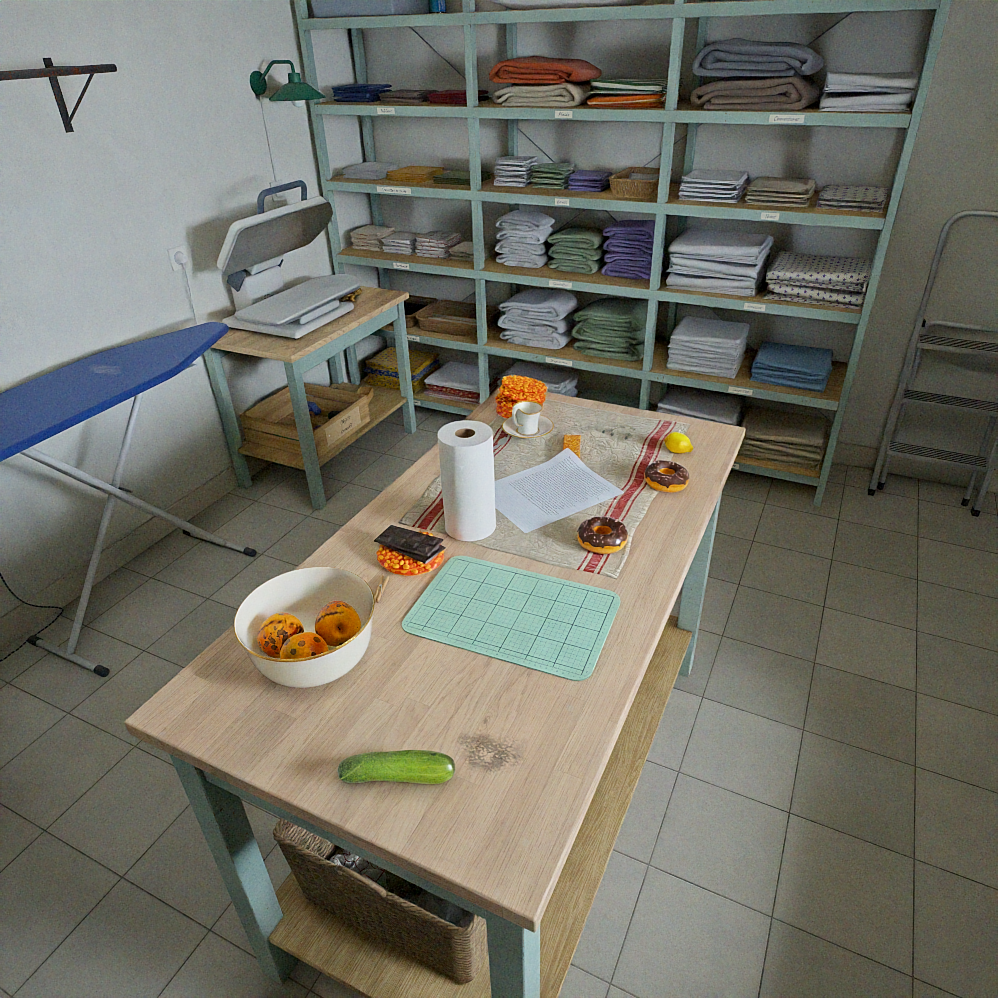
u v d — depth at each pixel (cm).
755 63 249.3
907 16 254.1
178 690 120.9
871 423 329.4
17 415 213.5
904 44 258.2
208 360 306.0
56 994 162.4
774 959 164.4
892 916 171.5
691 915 172.9
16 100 221.4
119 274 264.9
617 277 314.8
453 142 350.0
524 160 311.8
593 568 144.6
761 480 333.8
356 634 114.5
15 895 181.5
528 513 161.5
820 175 289.7
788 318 322.4
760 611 260.4
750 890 177.5
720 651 244.6
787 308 279.2
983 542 290.5
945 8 216.8
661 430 192.4
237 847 135.7
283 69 313.1
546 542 152.4
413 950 145.7
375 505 166.1
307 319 299.0
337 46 339.3
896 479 331.3
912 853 184.2
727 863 183.3
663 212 281.7
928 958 163.7
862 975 161.2
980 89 255.3
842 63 268.7
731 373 310.8
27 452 216.5
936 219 280.0
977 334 293.3
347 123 357.1
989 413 288.6
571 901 156.9
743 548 291.5
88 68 211.0
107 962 167.8
